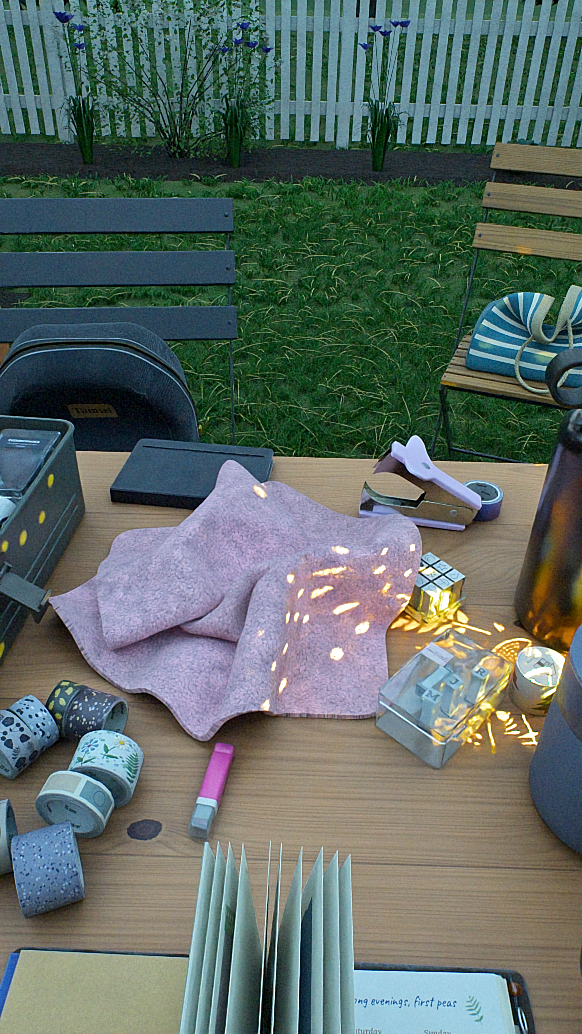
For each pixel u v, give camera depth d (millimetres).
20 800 447
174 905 399
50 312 1246
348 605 547
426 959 379
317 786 458
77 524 657
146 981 363
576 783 396
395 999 355
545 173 1658
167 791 454
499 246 1697
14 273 1235
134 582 555
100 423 1140
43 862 377
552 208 1657
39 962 369
